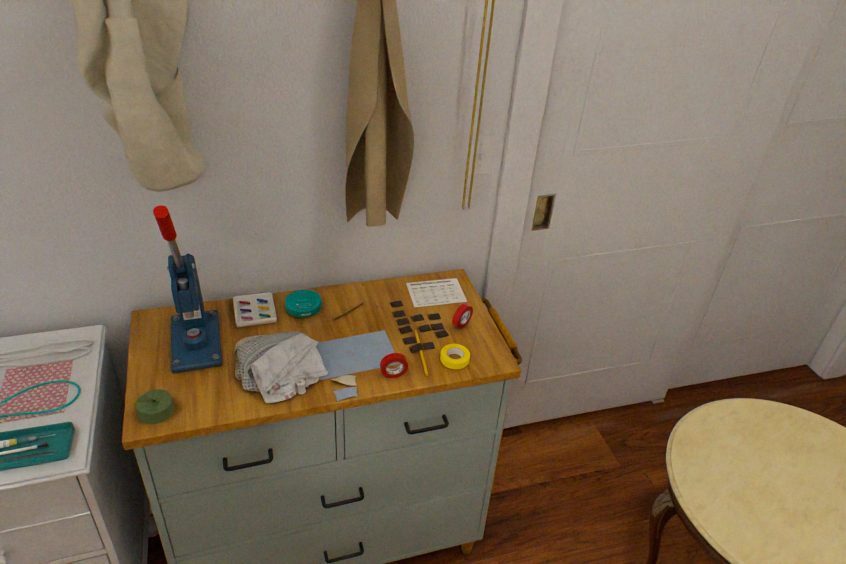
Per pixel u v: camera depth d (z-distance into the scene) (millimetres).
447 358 1642
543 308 2252
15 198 1520
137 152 1382
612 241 2158
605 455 2547
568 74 1749
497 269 2030
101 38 1279
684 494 1806
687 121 1954
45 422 1474
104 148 1506
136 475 1934
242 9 1415
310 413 1529
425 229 1884
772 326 2763
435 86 1635
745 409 2066
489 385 1684
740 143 2063
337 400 1532
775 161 2208
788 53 1914
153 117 1341
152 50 1362
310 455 1647
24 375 1576
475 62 1629
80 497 1451
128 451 1864
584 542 2257
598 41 1716
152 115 1338
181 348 1621
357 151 1661
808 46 1920
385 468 1766
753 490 1834
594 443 2589
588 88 1789
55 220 1574
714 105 1947
